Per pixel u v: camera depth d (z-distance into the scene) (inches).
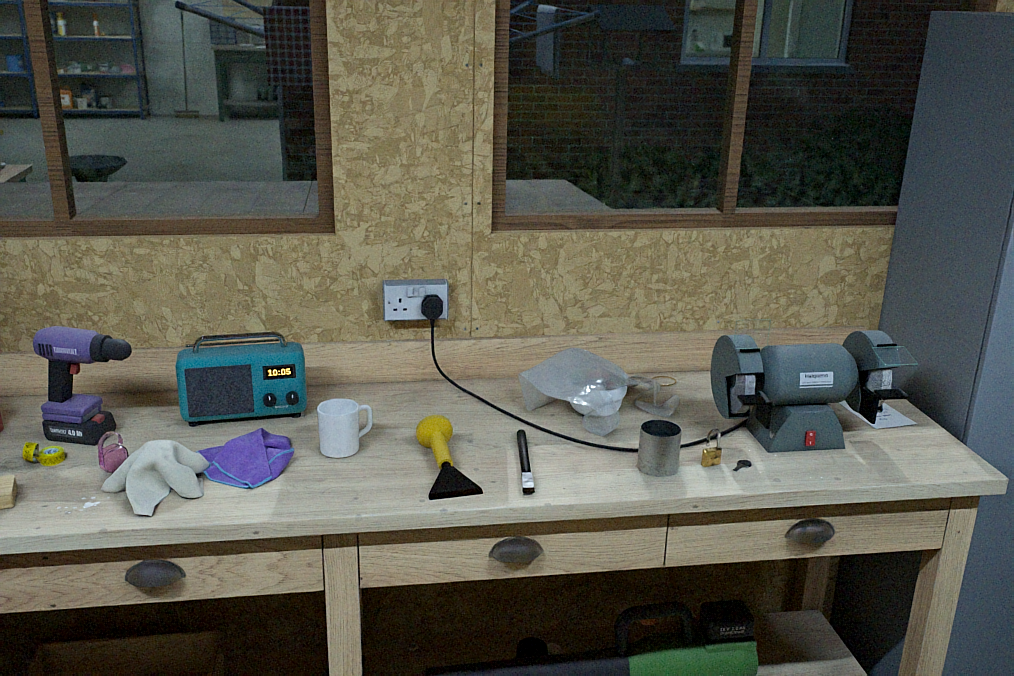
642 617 88.40
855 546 77.20
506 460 76.40
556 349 91.80
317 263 86.28
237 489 71.12
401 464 75.35
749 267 92.85
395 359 89.66
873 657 100.17
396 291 86.66
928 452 79.58
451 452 77.45
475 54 82.10
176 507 68.54
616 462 76.55
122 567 67.98
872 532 76.97
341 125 82.45
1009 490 86.04
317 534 68.10
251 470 72.66
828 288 94.93
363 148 83.39
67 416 76.48
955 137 83.76
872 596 99.96
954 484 75.09
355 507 69.13
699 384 91.76
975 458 78.78
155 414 82.68
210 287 85.56
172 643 90.29
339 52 80.38
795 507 75.00
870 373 79.37
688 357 94.25
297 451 76.96
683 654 89.32
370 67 81.17
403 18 80.22
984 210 80.19
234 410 80.43
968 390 83.05
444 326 90.19
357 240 86.11
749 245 92.06
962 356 83.73
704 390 90.45
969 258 82.35
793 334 95.13
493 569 72.75
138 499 68.16
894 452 79.42
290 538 69.21
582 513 70.84
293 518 67.54
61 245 82.37
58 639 95.40
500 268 89.06
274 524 67.31
